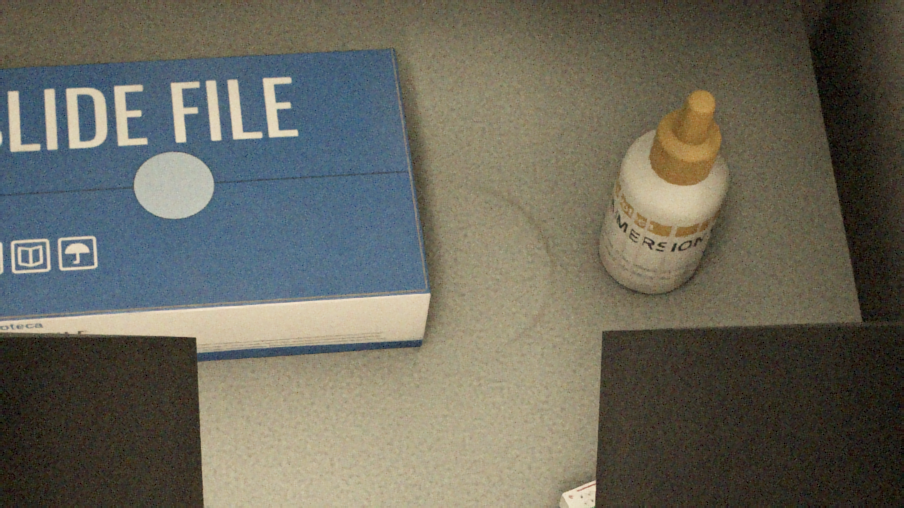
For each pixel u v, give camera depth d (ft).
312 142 2.085
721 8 2.348
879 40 2.273
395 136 2.095
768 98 2.294
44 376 0.191
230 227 2.031
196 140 2.076
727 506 0.205
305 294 2.002
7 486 0.181
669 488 0.231
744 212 2.221
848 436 0.165
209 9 2.297
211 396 2.073
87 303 1.980
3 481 0.179
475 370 2.108
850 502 0.165
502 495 2.044
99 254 2.006
